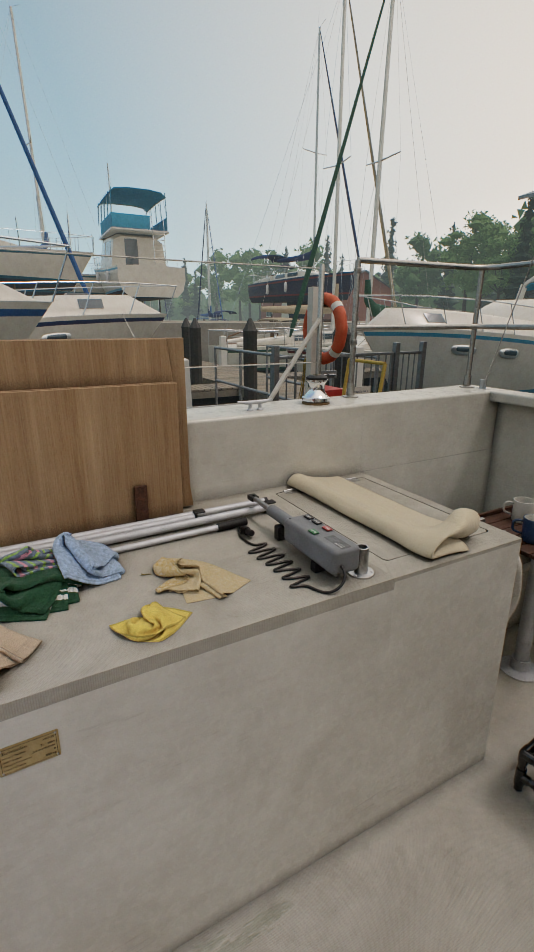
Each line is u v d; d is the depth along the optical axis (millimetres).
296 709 1208
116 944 1126
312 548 1263
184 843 1145
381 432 2121
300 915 1294
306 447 1947
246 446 1813
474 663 1550
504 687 2084
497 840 1481
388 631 1300
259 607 1125
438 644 1427
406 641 1350
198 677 1034
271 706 1163
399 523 1460
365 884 1364
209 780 1130
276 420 1846
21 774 898
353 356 2145
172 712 1026
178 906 1191
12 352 1327
